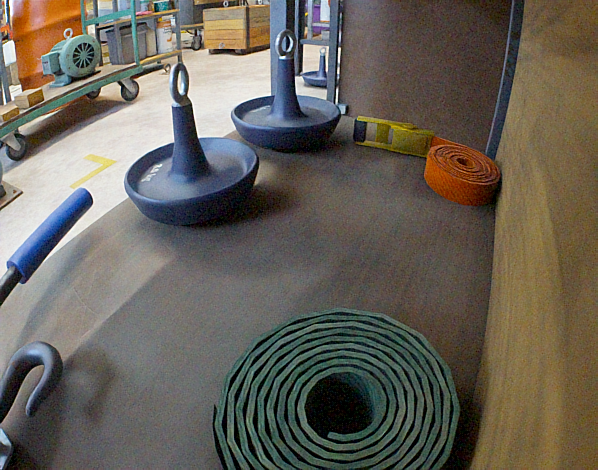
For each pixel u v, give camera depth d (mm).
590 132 145
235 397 207
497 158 574
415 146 577
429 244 405
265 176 520
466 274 365
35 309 299
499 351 230
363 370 225
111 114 1540
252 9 2484
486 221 446
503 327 244
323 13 3203
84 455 191
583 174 151
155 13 2072
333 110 614
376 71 812
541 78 286
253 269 367
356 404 243
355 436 184
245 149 467
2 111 1023
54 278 338
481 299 335
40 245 296
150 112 1508
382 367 223
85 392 237
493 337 264
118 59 1983
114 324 298
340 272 366
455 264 377
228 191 381
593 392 83
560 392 109
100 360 265
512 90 507
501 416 166
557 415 102
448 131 814
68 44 1236
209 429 228
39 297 313
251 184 421
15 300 304
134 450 205
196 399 248
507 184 413
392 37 741
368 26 750
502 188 448
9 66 3316
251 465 174
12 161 1180
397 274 365
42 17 1345
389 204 469
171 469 198
